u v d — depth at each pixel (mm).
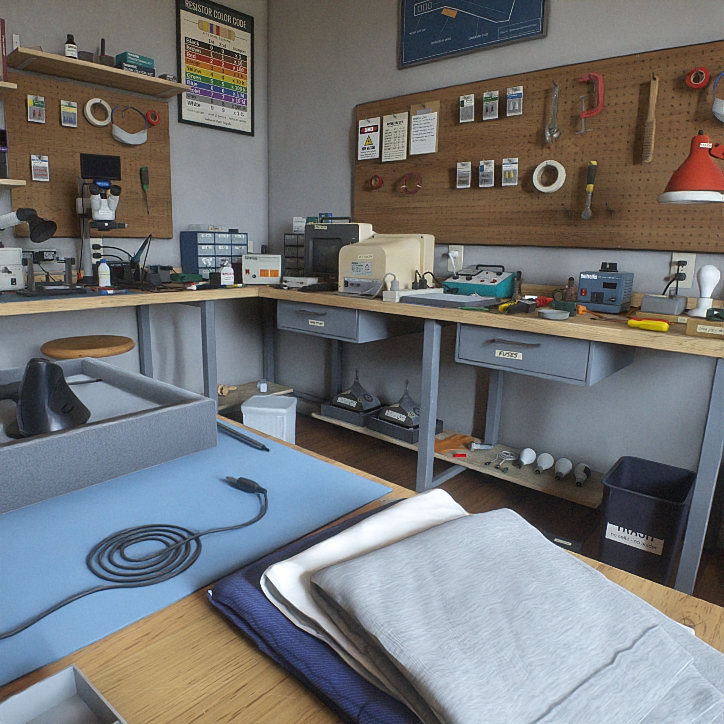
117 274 2209
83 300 1714
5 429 474
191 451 511
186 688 242
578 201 1869
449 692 201
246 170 2883
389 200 2422
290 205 2905
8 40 1953
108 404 557
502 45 1973
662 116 1648
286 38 2736
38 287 1777
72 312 2324
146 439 471
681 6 1579
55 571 322
